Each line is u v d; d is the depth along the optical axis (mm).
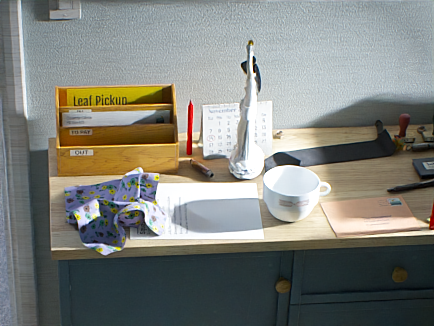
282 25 2877
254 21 2865
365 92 2997
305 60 2934
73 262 2638
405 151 2937
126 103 2880
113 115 2845
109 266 2662
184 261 2672
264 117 2885
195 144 2951
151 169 2833
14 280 3208
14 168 3013
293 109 3006
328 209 2729
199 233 2650
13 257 3167
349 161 2897
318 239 2642
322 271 2720
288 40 2900
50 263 3200
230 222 2685
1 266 3905
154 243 2620
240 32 2878
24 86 2893
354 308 2778
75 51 2867
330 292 2756
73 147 2787
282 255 2678
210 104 2978
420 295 2774
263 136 2900
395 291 2762
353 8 2869
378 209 2731
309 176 2709
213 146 2889
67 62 2881
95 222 2621
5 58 2846
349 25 2892
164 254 2628
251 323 2786
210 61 2913
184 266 2679
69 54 2870
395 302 2779
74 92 2859
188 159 2896
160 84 2935
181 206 2733
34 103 2934
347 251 2687
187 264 2677
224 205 2738
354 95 2999
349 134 2998
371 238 2652
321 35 2900
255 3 2840
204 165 2875
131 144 2845
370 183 2821
